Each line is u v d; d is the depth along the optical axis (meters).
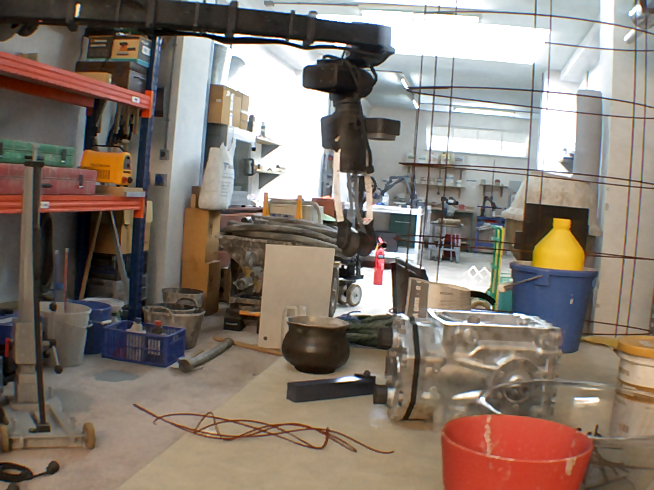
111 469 2.530
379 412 1.101
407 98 14.678
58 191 3.674
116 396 3.439
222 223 6.489
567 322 1.625
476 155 16.305
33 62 3.254
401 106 16.090
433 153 16.293
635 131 4.940
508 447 0.669
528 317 1.108
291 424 0.907
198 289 5.825
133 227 4.689
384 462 0.885
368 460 0.889
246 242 5.457
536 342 1.022
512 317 1.122
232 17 1.080
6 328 3.308
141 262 4.720
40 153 3.567
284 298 4.843
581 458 0.563
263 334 4.857
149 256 5.559
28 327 2.897
